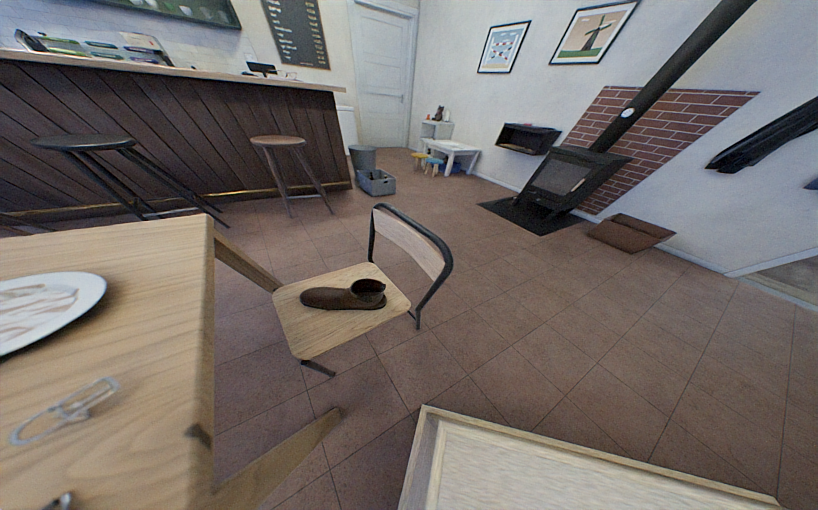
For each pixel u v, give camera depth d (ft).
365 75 9.921
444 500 1.129
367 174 7.554
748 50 3.827
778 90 3.780
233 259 2.094
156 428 0.701
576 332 3.530
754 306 4.473
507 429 2.172
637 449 2.355
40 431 0.671
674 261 5.633
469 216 6.671
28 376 0.781
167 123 4.110
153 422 0.712
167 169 4.698
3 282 1.024
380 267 4.374
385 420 2.355
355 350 2.950
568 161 5.584
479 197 8.065
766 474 2.284
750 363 3.362
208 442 0.724
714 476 2.232
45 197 4.194
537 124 7.167
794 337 3.883
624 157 5.319
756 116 4.052
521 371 2.928
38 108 3.335
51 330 0.868
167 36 6.586
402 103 11.763
